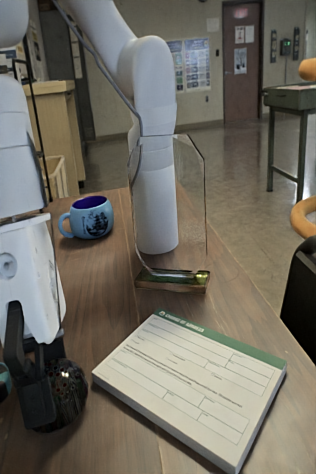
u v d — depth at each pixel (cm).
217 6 737.4
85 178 494.8
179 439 34.6
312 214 303.0
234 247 263.1
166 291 58.3
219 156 530.9
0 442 36.5
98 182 468.4
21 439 36.5
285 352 43.6
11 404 40.7
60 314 37.6
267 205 332.3
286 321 60.1
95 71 730.8
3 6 31.2
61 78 593.8
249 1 745.3
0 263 32.6
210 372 40.1
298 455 32.2
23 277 31.9
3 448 35.8
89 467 33.2
